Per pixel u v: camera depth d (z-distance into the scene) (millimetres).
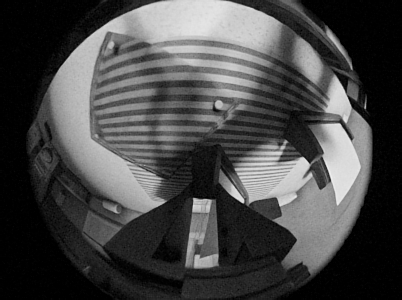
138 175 167
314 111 80
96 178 208
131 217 362
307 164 159
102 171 174
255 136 112
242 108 91
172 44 56
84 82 58
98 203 354
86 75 54
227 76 73
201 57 64
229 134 111
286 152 130
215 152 105
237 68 68
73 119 85
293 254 136
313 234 110
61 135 102
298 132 78
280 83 71
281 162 145
